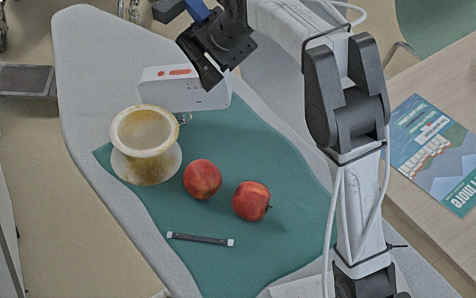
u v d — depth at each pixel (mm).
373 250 960
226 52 1175
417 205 1434
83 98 1399
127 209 1235
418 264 1184
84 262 2162
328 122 859
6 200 2031
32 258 2162
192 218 1227
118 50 1491
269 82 2045
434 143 1537
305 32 899
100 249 2194
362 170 907
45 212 2273
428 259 2212
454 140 1545
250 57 2021
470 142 1543
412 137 1546
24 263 2149
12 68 2512
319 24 909
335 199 870
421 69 1692
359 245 943
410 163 1499
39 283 2108
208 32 1168
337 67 854
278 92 2034
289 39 934
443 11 2283
